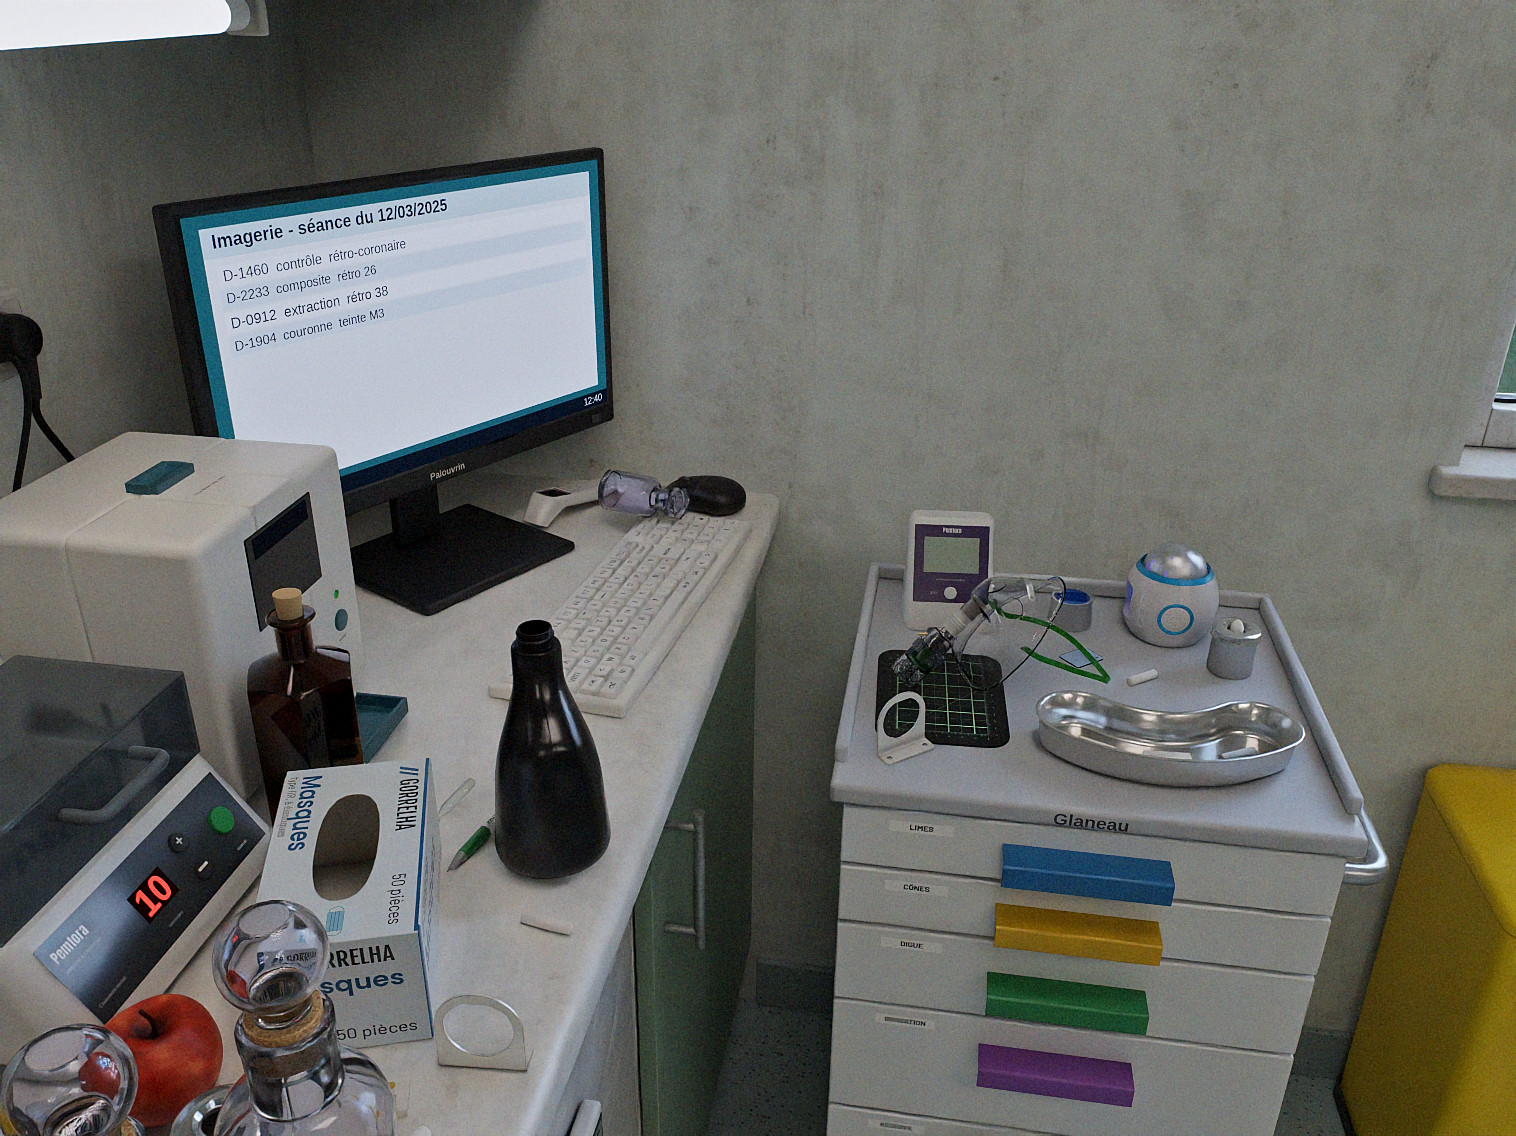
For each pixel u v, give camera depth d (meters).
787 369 1.559
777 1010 1.994
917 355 1.525
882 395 1.554
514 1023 0.754
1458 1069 1.459
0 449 1.069
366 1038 0.784
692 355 1.571
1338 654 1.604
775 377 1.566
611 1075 1.125
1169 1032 1.216
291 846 0.829
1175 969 1.183
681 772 1.110
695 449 1.624
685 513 1.571
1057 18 1.345
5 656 0.966
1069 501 1.574
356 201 1.199
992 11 1.352
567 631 1.244
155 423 1.275
